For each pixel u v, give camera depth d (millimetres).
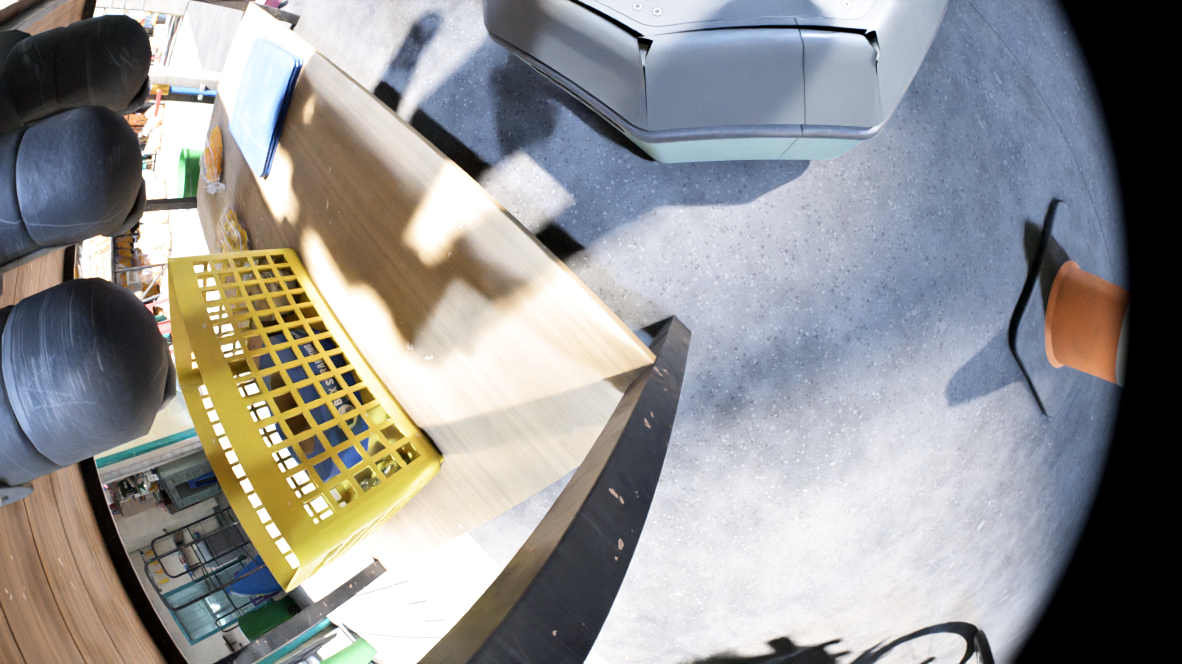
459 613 867
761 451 396
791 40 147
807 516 349
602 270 504
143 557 3460
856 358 310
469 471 434
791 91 179
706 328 432
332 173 504
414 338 448
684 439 463
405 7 630
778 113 200
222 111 837
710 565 443
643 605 521
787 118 199
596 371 322
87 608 119
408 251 432
